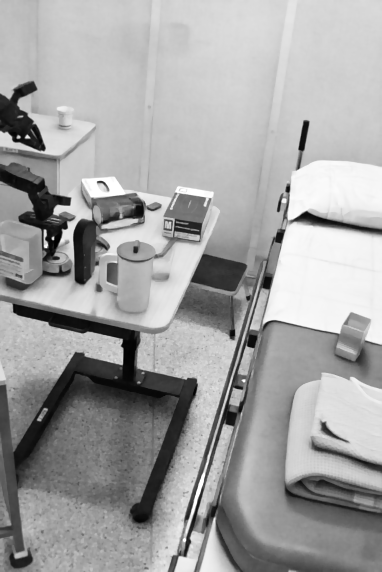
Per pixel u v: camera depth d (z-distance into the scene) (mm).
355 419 1466
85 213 2176
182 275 1911
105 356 2874
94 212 2107
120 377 2644
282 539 1299
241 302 3324
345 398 1518
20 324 3003
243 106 2971
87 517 2160
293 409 1568
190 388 2640
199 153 3143
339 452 1383
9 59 3096
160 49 2914
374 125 2877
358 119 2880
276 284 2120
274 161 3077
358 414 1482
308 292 2076
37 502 2188
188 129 3091
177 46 2890
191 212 2102
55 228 1779
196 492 1547
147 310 1751
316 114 2913
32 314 1781
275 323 1930
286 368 1759
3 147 2802
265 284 2505
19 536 1875
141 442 2473
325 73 2806
